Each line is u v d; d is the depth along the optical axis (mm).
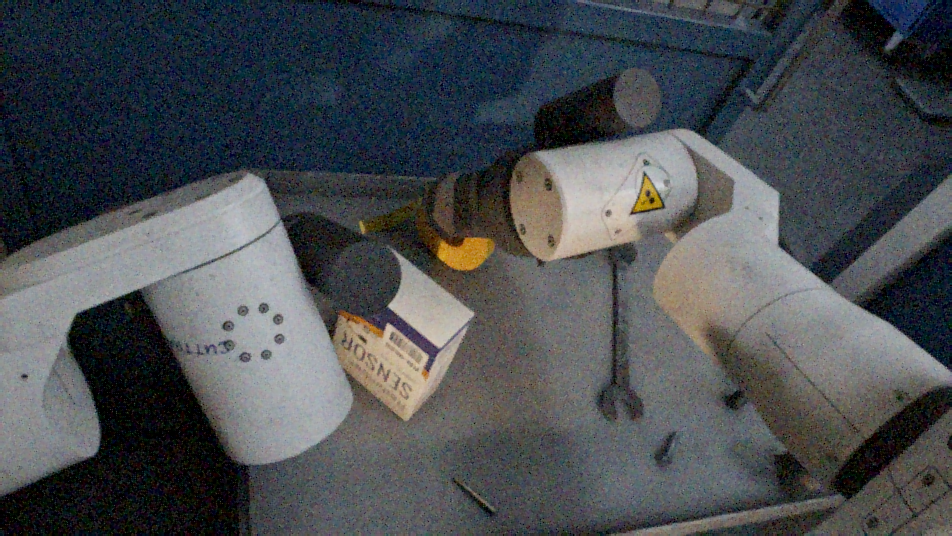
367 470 528
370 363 546
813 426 272
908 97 3451
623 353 672
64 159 762
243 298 265
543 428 599
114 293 246
